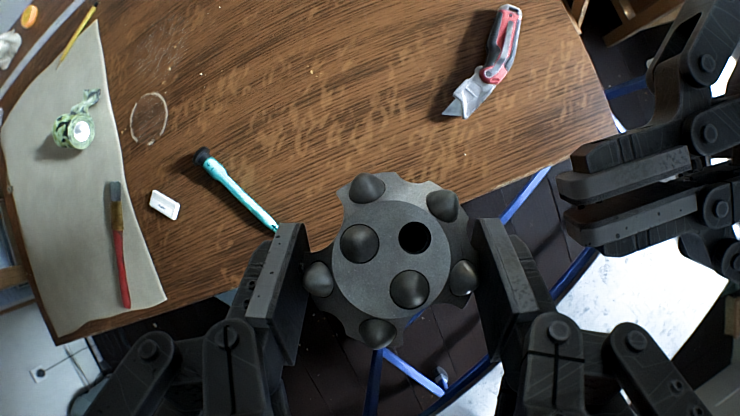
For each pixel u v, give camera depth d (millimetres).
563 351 51
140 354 52
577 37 311
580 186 69
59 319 439
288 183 363
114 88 377
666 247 433
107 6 367
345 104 348
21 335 1110
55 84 390
